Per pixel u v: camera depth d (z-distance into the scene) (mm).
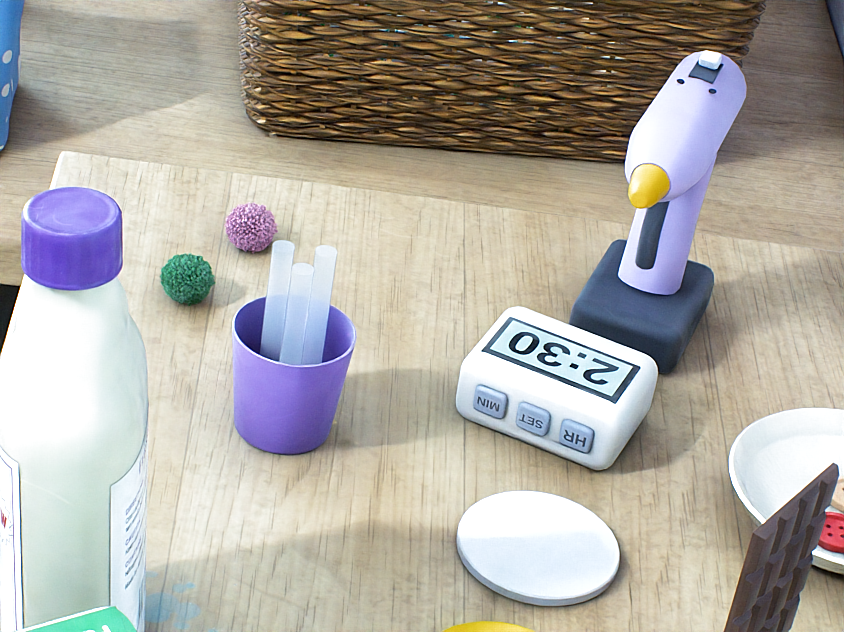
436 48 1567
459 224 1337
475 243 1322
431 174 1598
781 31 1872
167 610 1026
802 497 963
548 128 1620
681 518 1135
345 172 1583
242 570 1056
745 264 1345
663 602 1080
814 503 973
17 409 874
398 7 1541
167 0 1761
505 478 1142
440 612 1052
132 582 934
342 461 1135
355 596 1053
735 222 1603
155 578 1043
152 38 1706
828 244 1596
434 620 1047
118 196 1309
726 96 1210
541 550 1090
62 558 900
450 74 1581
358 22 1549
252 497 1102
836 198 1653
